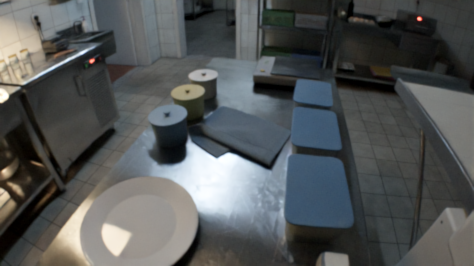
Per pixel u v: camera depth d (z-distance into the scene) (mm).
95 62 1729
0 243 1093
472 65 2805
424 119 798
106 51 2159
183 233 451
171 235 453
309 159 539
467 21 2526
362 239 448
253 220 499
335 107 903
